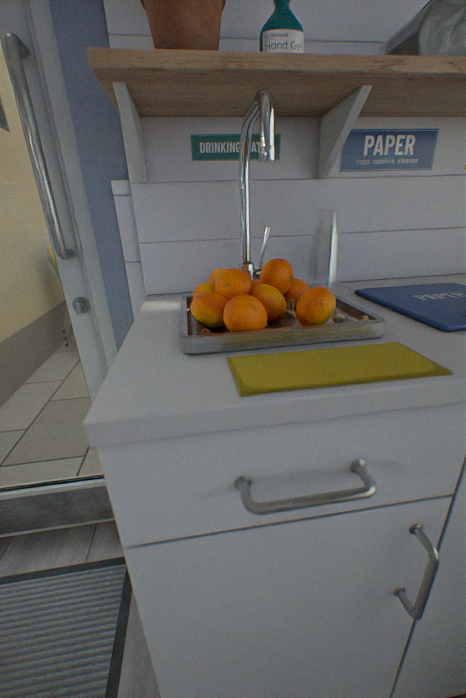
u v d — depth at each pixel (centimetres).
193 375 36.6
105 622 89.8
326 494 32.8
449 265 86.8
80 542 113.3
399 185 76.8
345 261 82.1
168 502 35.0
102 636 86.8
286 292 57.2
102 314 86.7
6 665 81.8
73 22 60.2
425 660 59.2
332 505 39.2
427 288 68.7
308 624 48.6
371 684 59.7
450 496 42.1
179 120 65.4
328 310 45.4
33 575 103.0
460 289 66.7
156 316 60.2
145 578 39.2
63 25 60.2
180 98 55.1
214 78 47.8
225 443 33.1
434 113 69.3
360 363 37.2
